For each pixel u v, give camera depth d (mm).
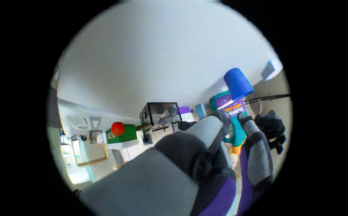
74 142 1371
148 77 92
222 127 51
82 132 205
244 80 74
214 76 120
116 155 720
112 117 188
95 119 146
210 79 130
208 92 206
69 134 126
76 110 64
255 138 55
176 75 103
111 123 244
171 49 55
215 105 250
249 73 95
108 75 58
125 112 188
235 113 200
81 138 230
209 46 50
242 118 109
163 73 92
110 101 109
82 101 62
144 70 76
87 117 112
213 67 91
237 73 82
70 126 85
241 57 53
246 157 64
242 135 180
